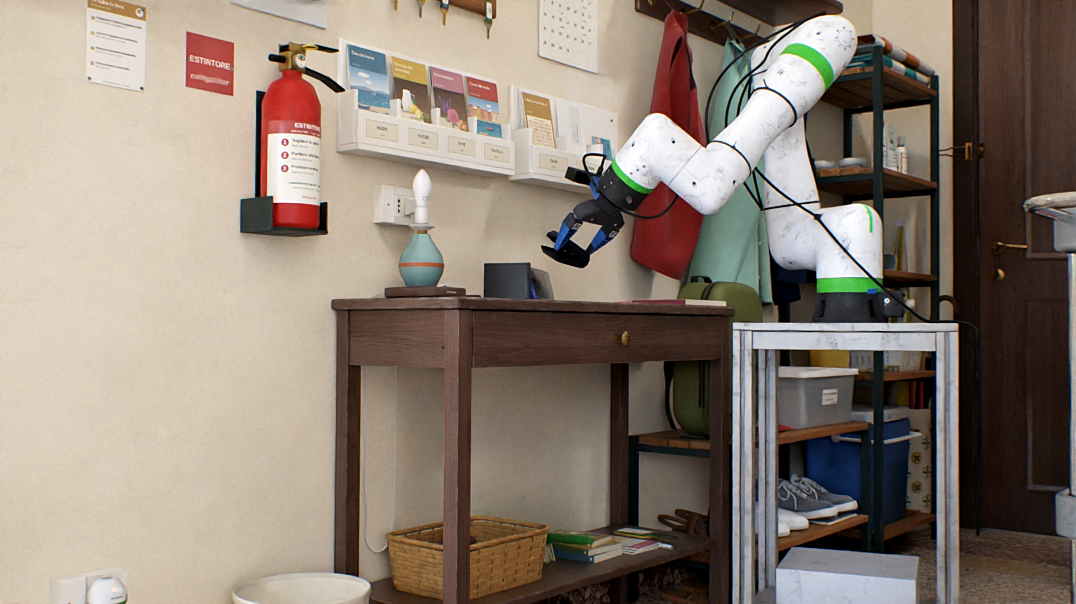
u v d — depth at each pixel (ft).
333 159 7.055
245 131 6.529
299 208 6.349
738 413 7.126
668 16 9.618
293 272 6.795
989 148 13.054
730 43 10.482
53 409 5.596
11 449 5.428
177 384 6.154
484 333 6.477
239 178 6.492
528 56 8.611
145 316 6.005
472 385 8.063
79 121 5.721
